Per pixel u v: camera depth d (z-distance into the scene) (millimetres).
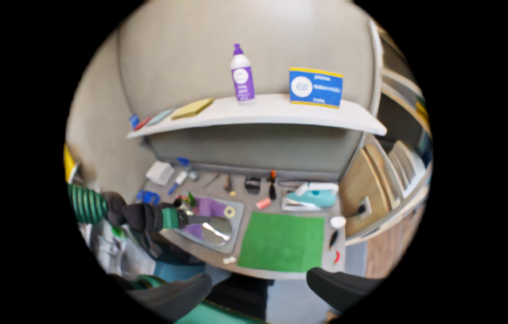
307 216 501
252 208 596
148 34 194
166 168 820
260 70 360
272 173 645
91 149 242
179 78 425
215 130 611
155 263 338
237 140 625
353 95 299
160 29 198
